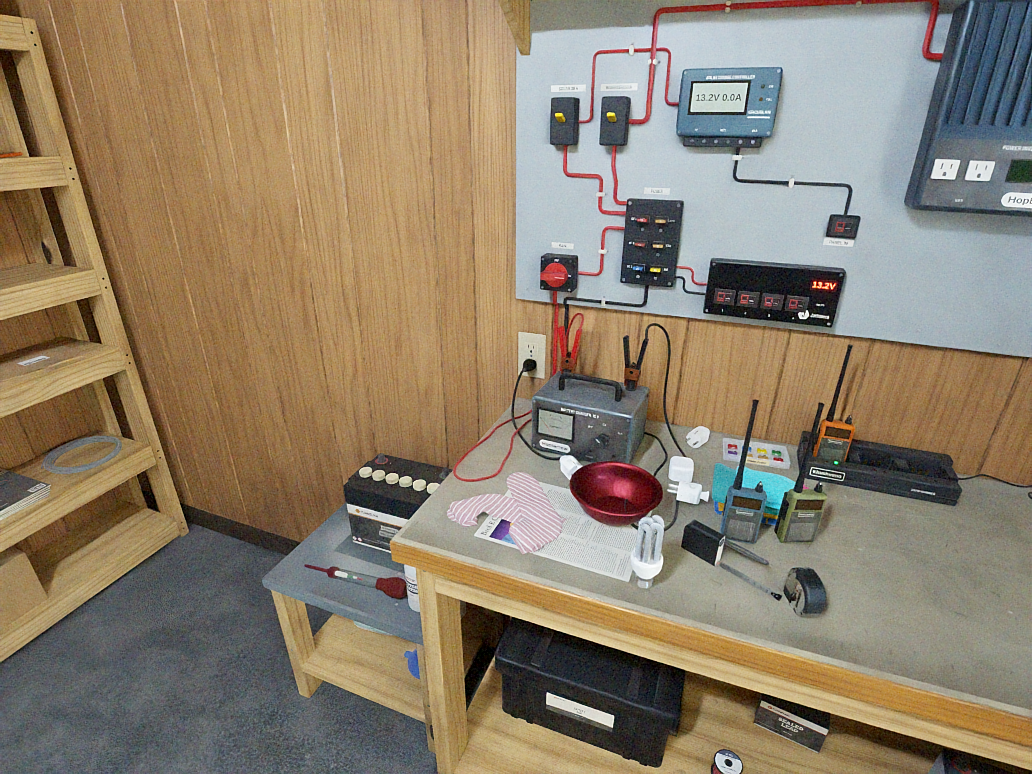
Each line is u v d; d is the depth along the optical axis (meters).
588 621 0.850
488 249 1.266
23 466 1.843
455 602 1.060
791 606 0.758
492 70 1.103
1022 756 0.664
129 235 1.703
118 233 1.719
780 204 0.990
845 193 0.945
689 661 0.806
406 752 1.407
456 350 1.412
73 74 1.524
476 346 1.389
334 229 1.403
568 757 1.244
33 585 1.688
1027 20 0.716
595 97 1.033
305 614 1.468
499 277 1.284
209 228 1.563
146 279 1.755
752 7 0.881
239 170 1.440
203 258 1.620
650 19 0.949
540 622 0.891
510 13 0.948
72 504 1.746
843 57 0.870
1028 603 0.763
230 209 1.505
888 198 0.924
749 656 0.716
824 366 1.094
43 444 1.923
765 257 1.035
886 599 0.777
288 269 1.513
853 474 1.019
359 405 1.620
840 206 0.956
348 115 1.260
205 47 1.328
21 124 1.690
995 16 0.727
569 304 1.246
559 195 1.134
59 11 1.452
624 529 0.923
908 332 0.994
